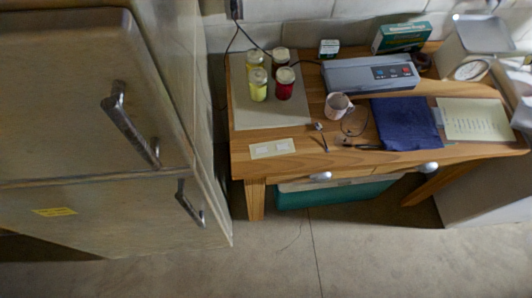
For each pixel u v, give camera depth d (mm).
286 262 1773
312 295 1697
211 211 1061
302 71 1311
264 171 1097
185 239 1440
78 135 543
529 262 1792
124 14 370
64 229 1079
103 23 360
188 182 797
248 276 1736
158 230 1230
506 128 1189
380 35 1268
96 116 498
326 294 1700
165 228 1212
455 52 1220
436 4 1247
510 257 1804
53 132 527
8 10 384
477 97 1257
